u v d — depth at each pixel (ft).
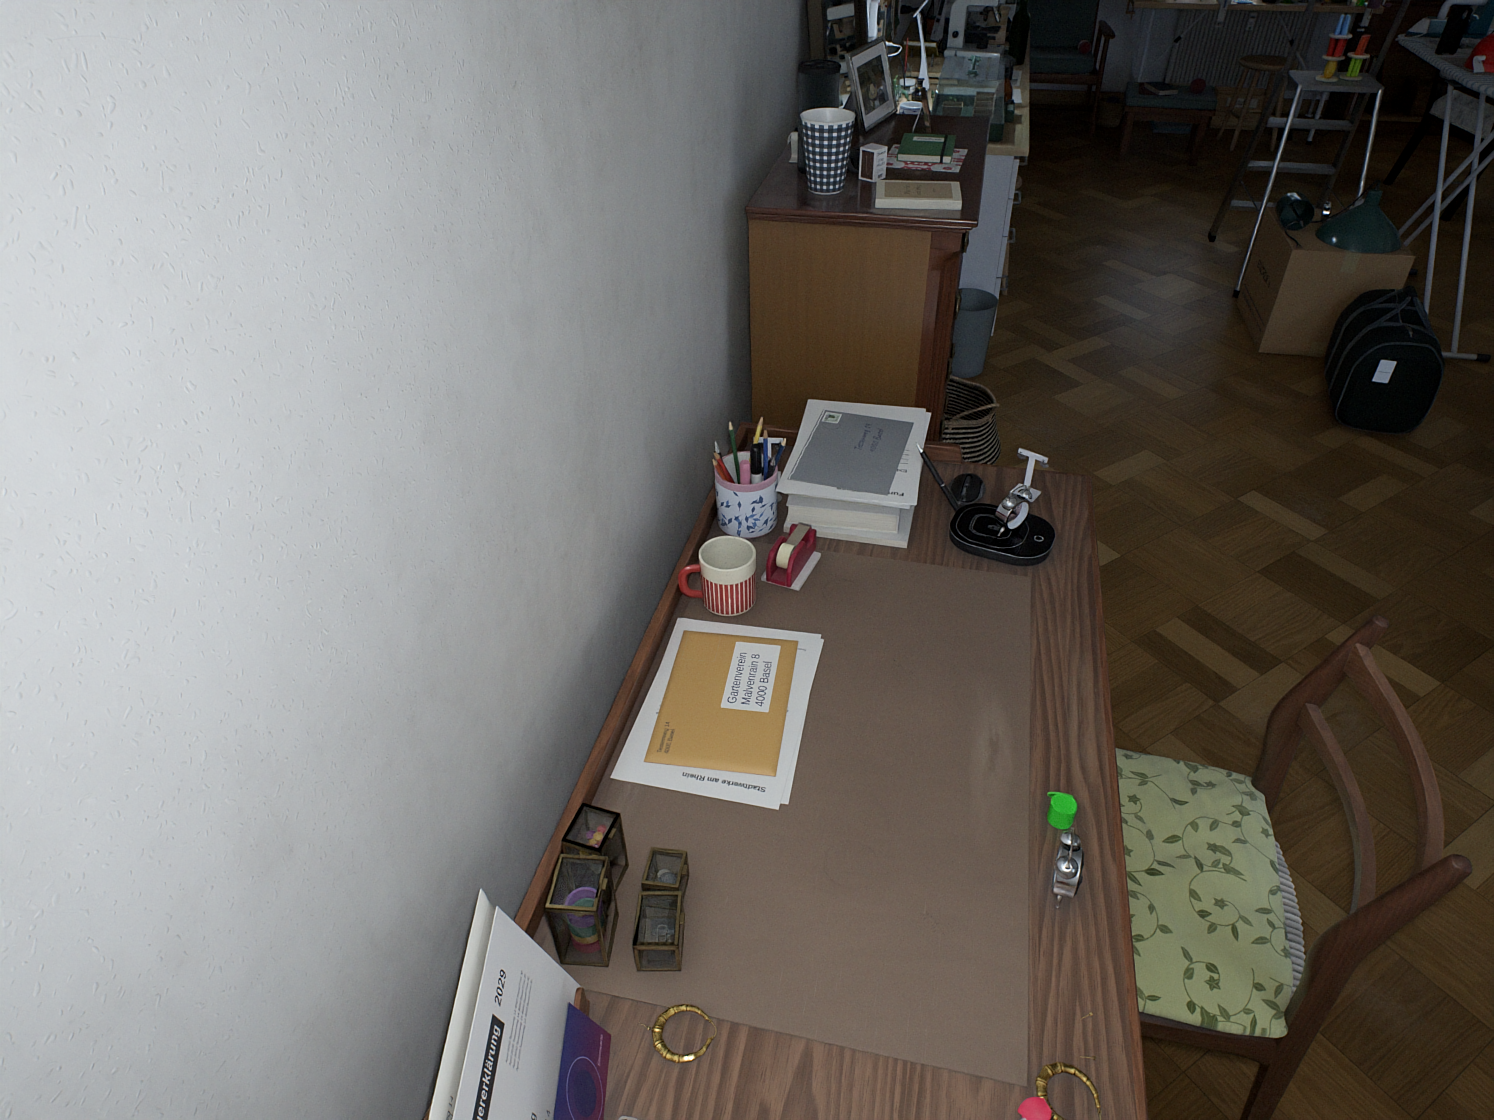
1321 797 6.709
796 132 6.098
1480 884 6.165
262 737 2.269
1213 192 16.727
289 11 2.060
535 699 3.875
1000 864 3.509
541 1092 2.745
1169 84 17.921
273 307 2.125
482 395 3.119
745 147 6.137
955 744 3.953
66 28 1.572
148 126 1.749
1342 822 6.545
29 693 1.657
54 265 1.604
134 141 1.725
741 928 3.324
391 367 2.597
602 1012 3.108
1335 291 11.355
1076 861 3.271
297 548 2.307
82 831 1.801
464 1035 2.551
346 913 2.715
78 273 1.649
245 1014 2.335
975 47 13.743
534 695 3.859
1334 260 11.148
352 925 2.754
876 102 6.798
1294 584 8.500
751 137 6.260
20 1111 1.745
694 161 5.089
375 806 2.795
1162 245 14.823
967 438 8.945
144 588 1.872
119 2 1.661
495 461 3.268
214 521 2.031
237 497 2.089
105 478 1.753
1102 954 3.241
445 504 2.973
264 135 2.033
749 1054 2.999
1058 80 19.063
